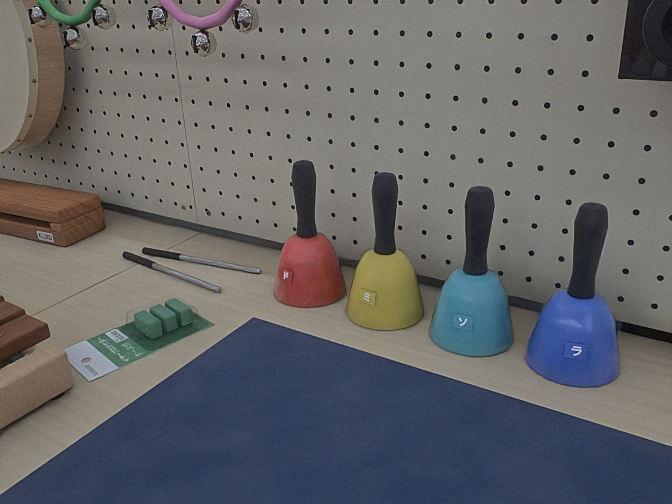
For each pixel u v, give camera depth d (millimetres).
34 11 625
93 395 469
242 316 570
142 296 611
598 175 485
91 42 730
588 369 456
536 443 399
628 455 387
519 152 511
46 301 608
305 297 577
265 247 710
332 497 364
